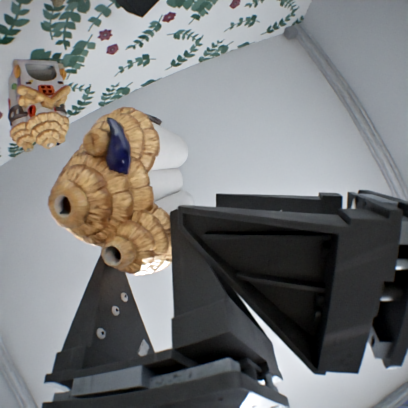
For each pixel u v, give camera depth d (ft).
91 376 0.308
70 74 1.523
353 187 1.927
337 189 1.926
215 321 0.302
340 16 1.616
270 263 0.382
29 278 1.846
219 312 0.308
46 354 1.757
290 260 0.371
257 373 0.349
